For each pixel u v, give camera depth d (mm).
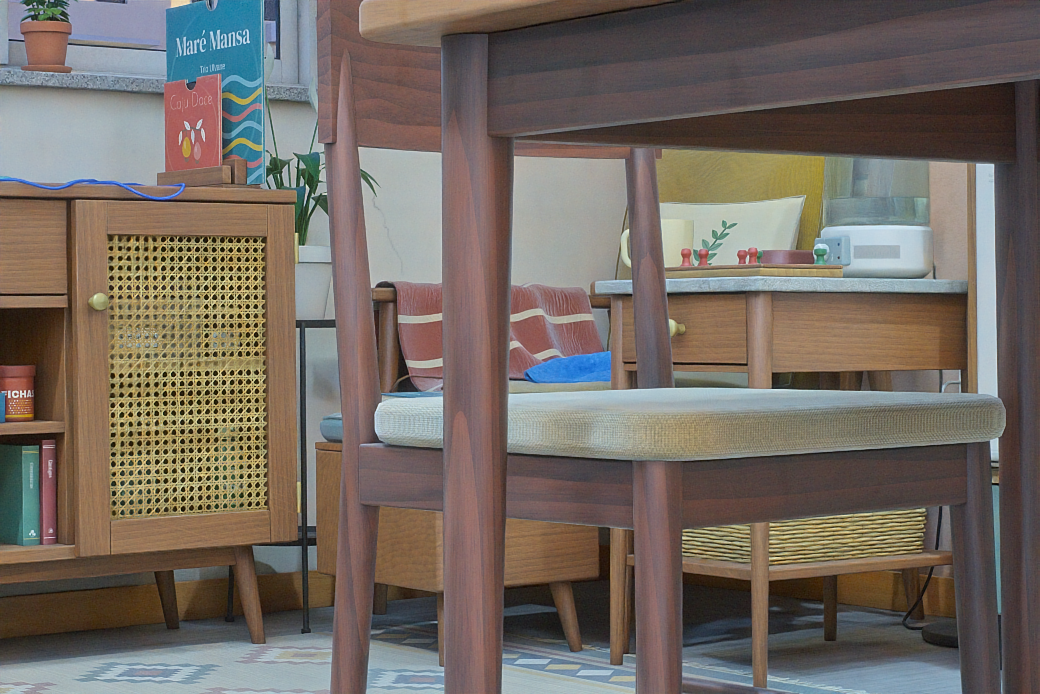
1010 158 1919
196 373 3680
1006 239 1933
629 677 3419
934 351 3512
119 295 3705
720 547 3447
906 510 3531
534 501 1752
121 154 4076
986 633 1873
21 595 3954
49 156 3994
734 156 4223
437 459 1841
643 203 2156
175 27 3992
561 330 4388
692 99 1416
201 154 3867
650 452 1639
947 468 1855
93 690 3347
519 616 4161
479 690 1593
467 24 1537
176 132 3933
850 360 3405
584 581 4690
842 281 3361
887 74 1288
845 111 1804
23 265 3513
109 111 4062
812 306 3358
